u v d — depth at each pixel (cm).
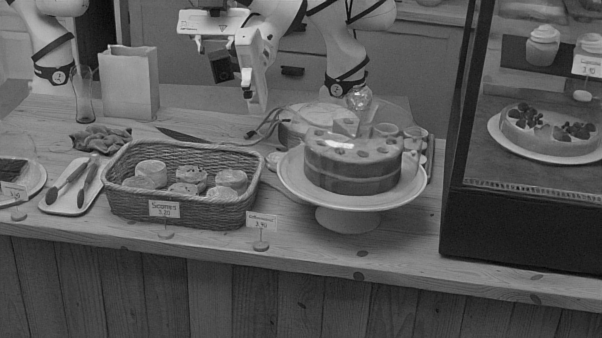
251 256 168.3
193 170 180.9
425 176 174.7
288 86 324.4
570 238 164.3
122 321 187.3
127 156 184.2
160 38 318.3
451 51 308.1
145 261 175.9
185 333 187.3
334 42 229.8
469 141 154.1
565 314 171.7
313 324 181.2
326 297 176.2
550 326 174.0
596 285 168.5
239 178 179.3
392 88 320.7
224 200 167.3
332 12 224.3
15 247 177.7
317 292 175.7
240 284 176.7
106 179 173.4
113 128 206.8
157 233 170.6
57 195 176.6
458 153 155.8
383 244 174.0
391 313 176.8
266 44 184.2
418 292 172.6
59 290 183.8
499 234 165.7
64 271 180.2
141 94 207.2
